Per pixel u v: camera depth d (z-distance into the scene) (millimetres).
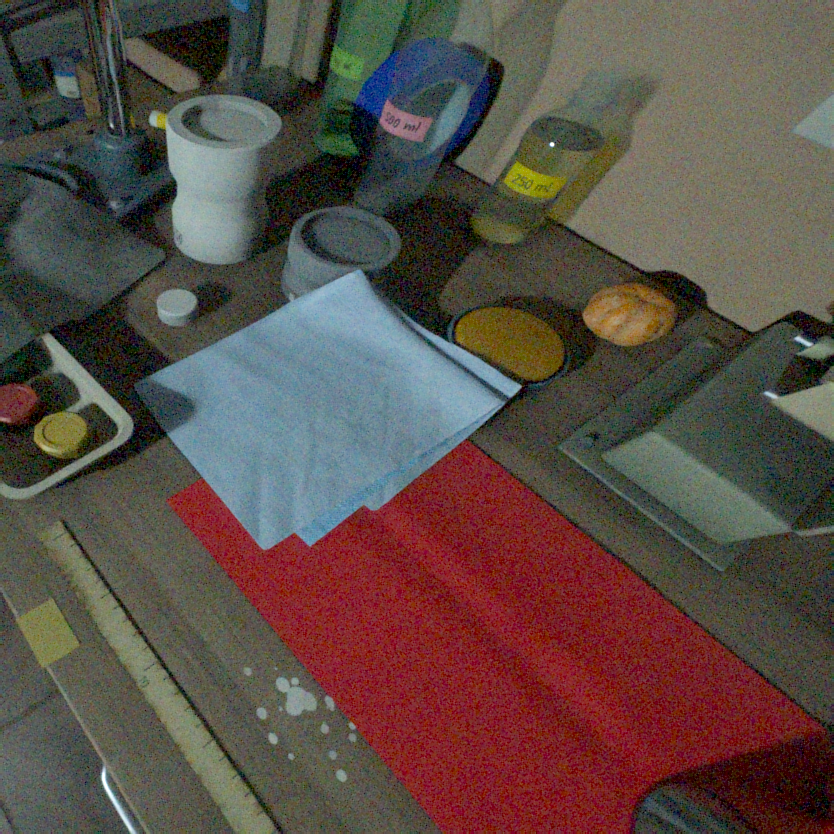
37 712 901
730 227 391
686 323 415
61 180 452
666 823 225
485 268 440
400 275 431
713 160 376
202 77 771
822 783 246
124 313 394
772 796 243
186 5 547
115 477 319
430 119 383
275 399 348
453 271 436
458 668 265
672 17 349
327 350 374
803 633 286
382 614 279
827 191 341
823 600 296
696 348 394
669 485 308
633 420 355
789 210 361
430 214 478
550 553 302
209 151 329
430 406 348
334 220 386
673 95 372
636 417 357
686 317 418
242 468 320
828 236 353
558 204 479
